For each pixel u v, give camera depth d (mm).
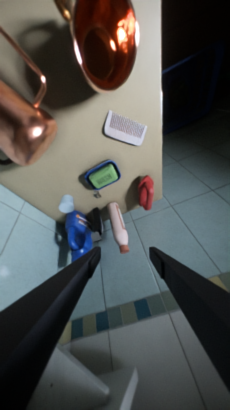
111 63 223
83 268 63
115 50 211
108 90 180
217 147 688
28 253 349
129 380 242
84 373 225
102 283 446
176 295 54
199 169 631
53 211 474
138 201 525
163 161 770
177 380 271
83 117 274
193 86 909
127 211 591
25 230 368
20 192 379
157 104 288
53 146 304
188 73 873
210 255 392
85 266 67
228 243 396
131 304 380
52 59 205
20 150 194
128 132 314
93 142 319
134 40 162
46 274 380
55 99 242
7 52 190
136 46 155
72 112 263
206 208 491
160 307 354
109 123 289
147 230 515
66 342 358
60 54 203
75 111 263
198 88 958
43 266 381
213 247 403
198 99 922
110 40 203
